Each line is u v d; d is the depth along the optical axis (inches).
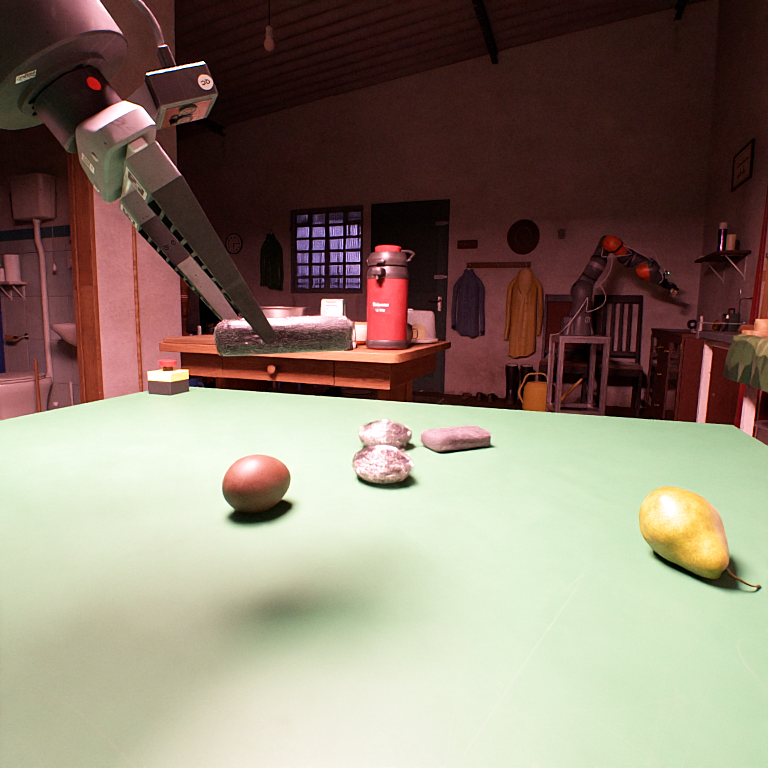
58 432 32.37
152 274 125.56
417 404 44.30
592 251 193.50
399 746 9.33
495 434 33.85
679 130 177.99
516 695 10.64
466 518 20.01
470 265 210.02
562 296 196.91
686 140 177.62
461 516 20.20
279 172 236.77
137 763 8.79
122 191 14.52
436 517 20.07
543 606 13.98
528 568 16.10
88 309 110.96
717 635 12.62
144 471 25.03
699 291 180.96
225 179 247.73
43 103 11.67
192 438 31.57
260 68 193.92
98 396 113.11
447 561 16.52
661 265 185.64
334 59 191.79
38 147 141.72
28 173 144.39
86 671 11.06
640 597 14.42
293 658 11.74
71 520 19.05
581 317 158.33
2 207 150.14
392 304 65.55
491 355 212.29
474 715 10.09
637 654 11.94
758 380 53.04
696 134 176.26
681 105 176.73
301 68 196.66
